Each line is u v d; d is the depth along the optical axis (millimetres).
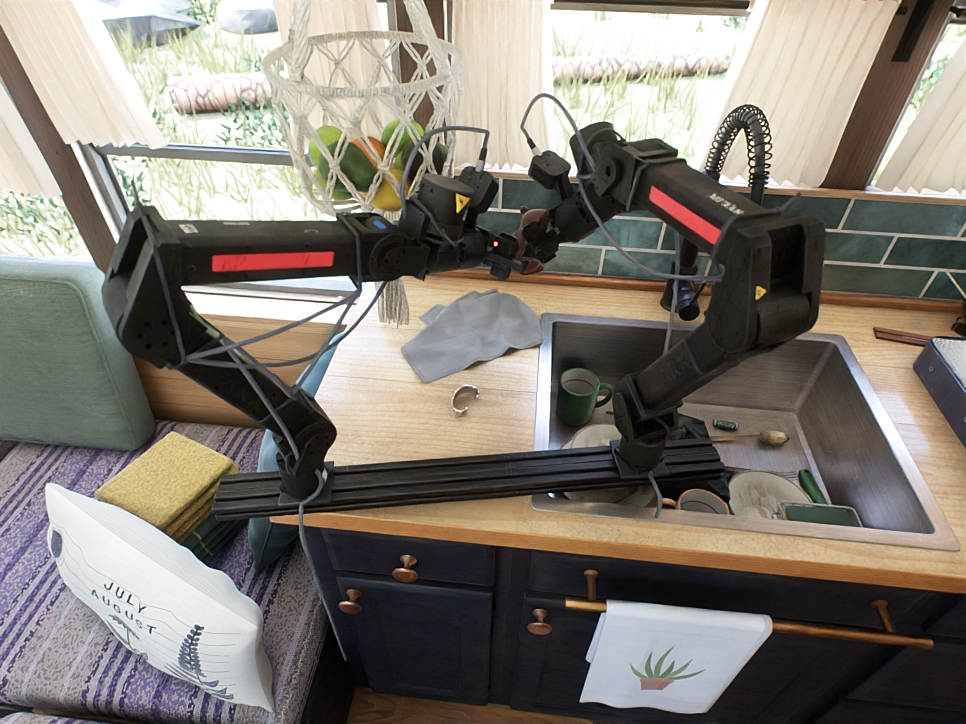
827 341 1132
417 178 775
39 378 1336
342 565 969
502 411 982
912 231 1113
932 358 1026
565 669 1178
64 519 1025
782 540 808
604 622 871
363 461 900
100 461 1454
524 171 1119
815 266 537
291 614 1179
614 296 1234
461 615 1050
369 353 1088
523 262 757
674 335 1161
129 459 1459
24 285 1225
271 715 1054
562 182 818
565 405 1193
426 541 891
